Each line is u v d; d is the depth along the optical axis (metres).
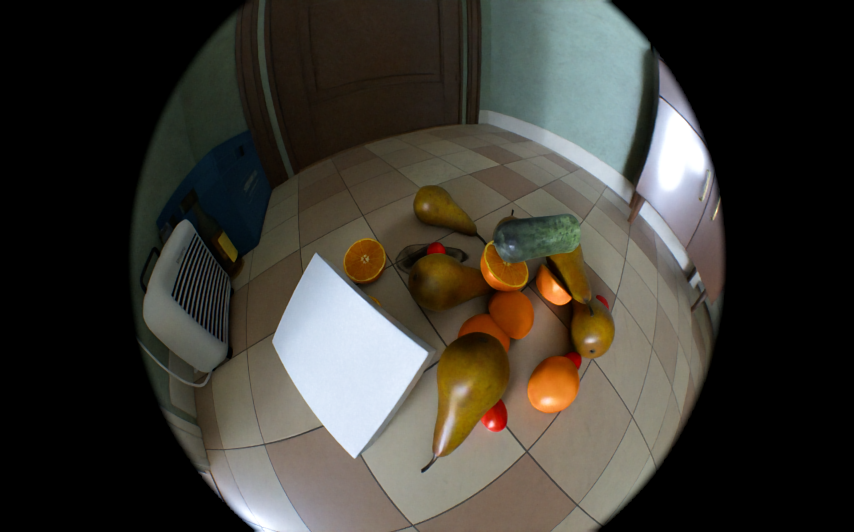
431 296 0.212
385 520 0.079
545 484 0.091
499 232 0.215
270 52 0.233
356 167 0.600
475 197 0.438
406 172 0.537
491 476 0.119
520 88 0.728
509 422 0.161
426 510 0.094
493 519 0.073
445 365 0.148
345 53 0.438
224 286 0.233
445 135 0.806
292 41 0.260
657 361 0.124
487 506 0.090
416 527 0.074
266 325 0.240
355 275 0.272
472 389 0.126
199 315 0.127
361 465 0.131
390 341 0.152
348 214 0.416
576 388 0.137
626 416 0.102
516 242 0.197
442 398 0.145
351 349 0.157
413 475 0.127
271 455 0.106
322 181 0.560
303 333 0.176
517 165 0.580
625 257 0.301
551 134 0.731
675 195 0.150
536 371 0.178
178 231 0.102
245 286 0.291
